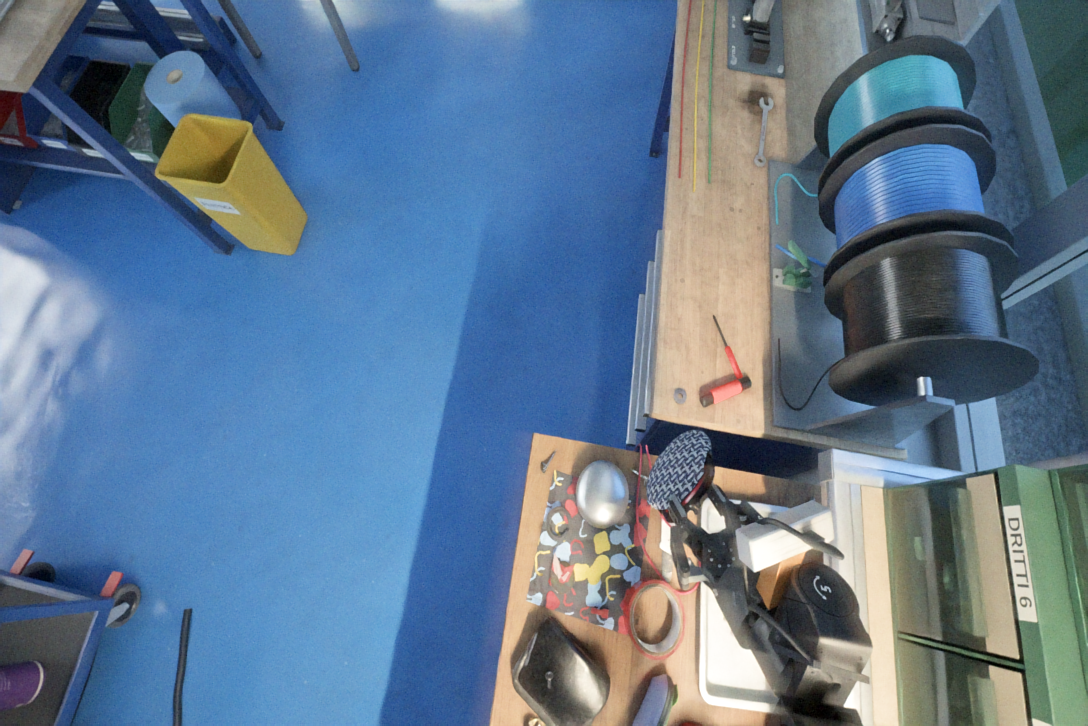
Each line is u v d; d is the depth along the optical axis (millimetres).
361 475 1769
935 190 716
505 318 1984
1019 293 857
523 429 1838
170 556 1662
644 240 2119
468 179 2202
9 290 1975
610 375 1916
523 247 2093
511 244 2097
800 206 1099
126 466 1756
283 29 2487
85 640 1393
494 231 2116
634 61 2464
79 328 1927
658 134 2166
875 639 571
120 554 1659
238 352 1910
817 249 1063
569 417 1857
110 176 1980
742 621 441
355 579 1656
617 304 2016
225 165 1893
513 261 2070
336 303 1988
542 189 2193
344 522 1715
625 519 881
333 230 2100
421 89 2370
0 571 1470
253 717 1516
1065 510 413
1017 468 433
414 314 1980
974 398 766
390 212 2135
